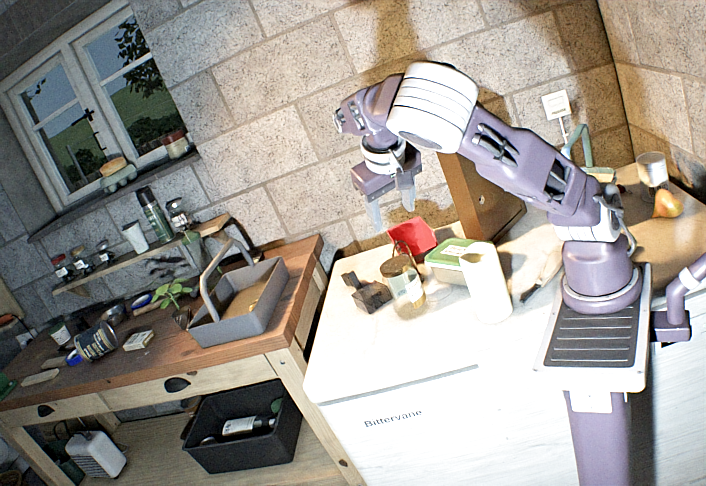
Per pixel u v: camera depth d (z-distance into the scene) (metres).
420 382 0.969
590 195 0.561
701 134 0.995
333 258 1.780
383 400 0.994
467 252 0.946
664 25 0.975
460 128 0.417
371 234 1.724
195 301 1.612
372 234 1.723
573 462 1.041
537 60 1.410
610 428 0.586
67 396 1.395
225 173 1.678
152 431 2.097
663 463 1.029
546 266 1.003
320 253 1.667
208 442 1.706
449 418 1.002
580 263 0.626
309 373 1.031
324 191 1.672
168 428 2.076
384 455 1.072
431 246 1.342
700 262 0.525
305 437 1.710
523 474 1.069
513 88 1.457
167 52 1.507
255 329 1.204
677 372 0.902
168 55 1.512
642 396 0.937
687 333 0.560
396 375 0.956
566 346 0.608
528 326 0.885
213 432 1.838
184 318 1.407
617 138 1.481
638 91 1.276
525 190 0.496
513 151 0.465
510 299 0.944
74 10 1.535
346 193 1.667
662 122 1.189
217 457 1.628
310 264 1.552
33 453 1.705
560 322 0.658
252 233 1.769
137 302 1.818
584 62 1.392
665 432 0.981
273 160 1.641
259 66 1.506
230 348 1.214
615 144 1.491
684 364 0.892
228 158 1.653
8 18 1.477
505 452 1.038
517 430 1.003
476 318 0.972
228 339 1.233
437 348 0.937
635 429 0.982
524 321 0.898
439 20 1.393
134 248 1.738
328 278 1.819
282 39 1.463
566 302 0.681
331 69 1.491
